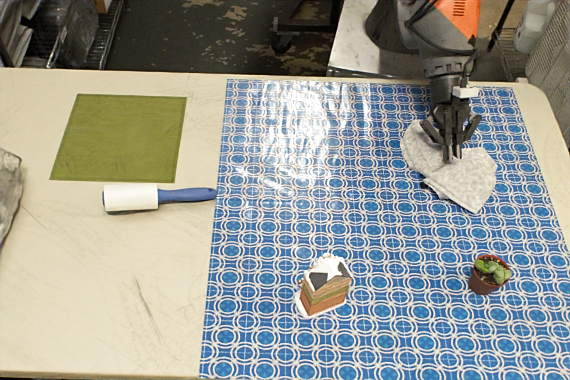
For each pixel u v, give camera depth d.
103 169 1.123
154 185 1.037
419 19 1.040
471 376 0.884
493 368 0.893
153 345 0.908
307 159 1.146
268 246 1.021
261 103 1.240
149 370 0.884
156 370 0.884
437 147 1.147
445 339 0.920
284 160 1.144
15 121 1.199
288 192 1.095
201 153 1.153
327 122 1.209
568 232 1.051
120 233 1.035
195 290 0.968
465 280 0.986
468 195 1.069
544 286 0.981
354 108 1.235
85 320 0.932
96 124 1.196
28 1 1.792
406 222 1.057
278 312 0.944
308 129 1.196
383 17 1.560
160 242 1.025
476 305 0.957
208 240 1.029
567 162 1.153
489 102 1.253
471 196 1.069
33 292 0.961
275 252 1.014
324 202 1.082
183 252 1.013
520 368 0.893
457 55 1.032
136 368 0.886
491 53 2.494
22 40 1.705
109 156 1.144
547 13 2.166
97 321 0.932
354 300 0.960
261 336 0.919
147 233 1.036
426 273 0.993
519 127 1.208
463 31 1.022
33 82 1.272
